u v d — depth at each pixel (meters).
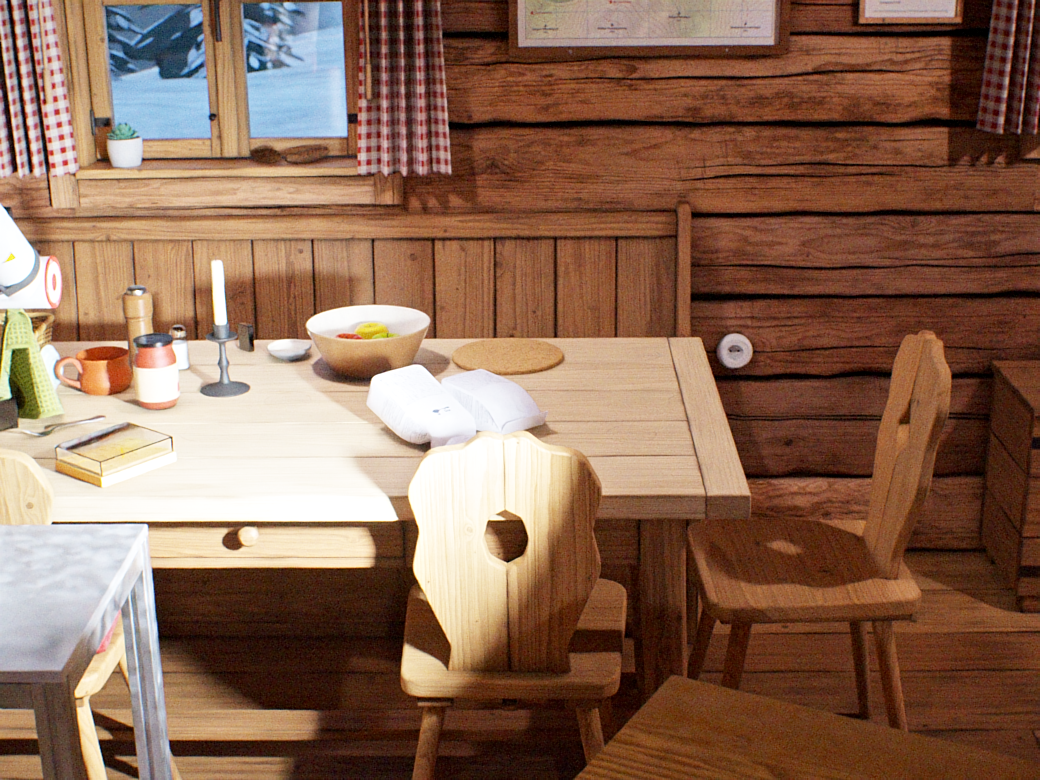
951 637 3.572
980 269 3.772
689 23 3.583
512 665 2.513
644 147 3.688
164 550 2.571
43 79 3.534
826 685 3.373
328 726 3.016
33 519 2.396
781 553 2.937
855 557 2.916
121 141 3.664
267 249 3.740
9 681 1.843
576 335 3.769
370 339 2.901
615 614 2.708
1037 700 3.296
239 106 3.738
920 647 3.529
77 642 1.907
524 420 2.660
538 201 3.733
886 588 2.789
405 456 2.594
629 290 3.743
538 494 2.362
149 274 3.758
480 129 3.707
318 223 3.701
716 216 3.770
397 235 3.707
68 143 3.623
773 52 3.588
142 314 2.971
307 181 3.709
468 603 2.461
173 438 2.688
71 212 3.764
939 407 2.670
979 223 3.732
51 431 2.718
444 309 3.762
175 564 2.583
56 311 3.781
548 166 3.706
